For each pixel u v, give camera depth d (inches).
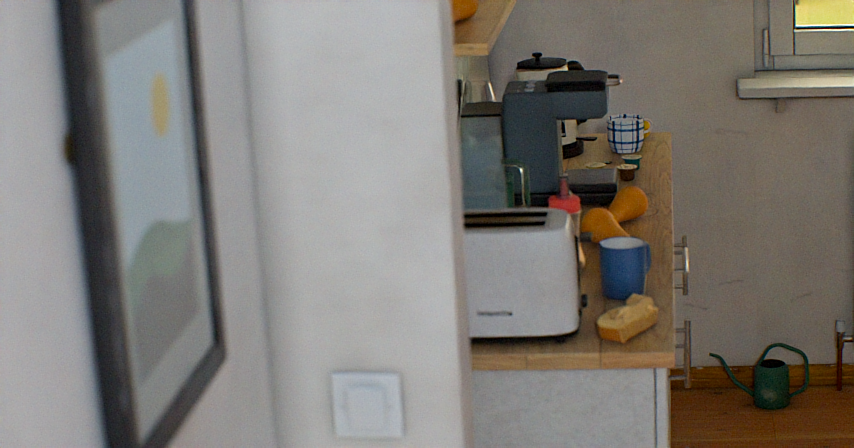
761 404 193.00
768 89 185.78
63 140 57.96
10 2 53.35
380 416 87.29
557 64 161.99
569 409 114.13
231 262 80.28
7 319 52.72
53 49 57.23
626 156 157.91
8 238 52.98
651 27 191.02
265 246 86.28
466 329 89.98
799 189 193.61
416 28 82.38
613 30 191.67
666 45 191.33
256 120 84.62
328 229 85.61
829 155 192.12
